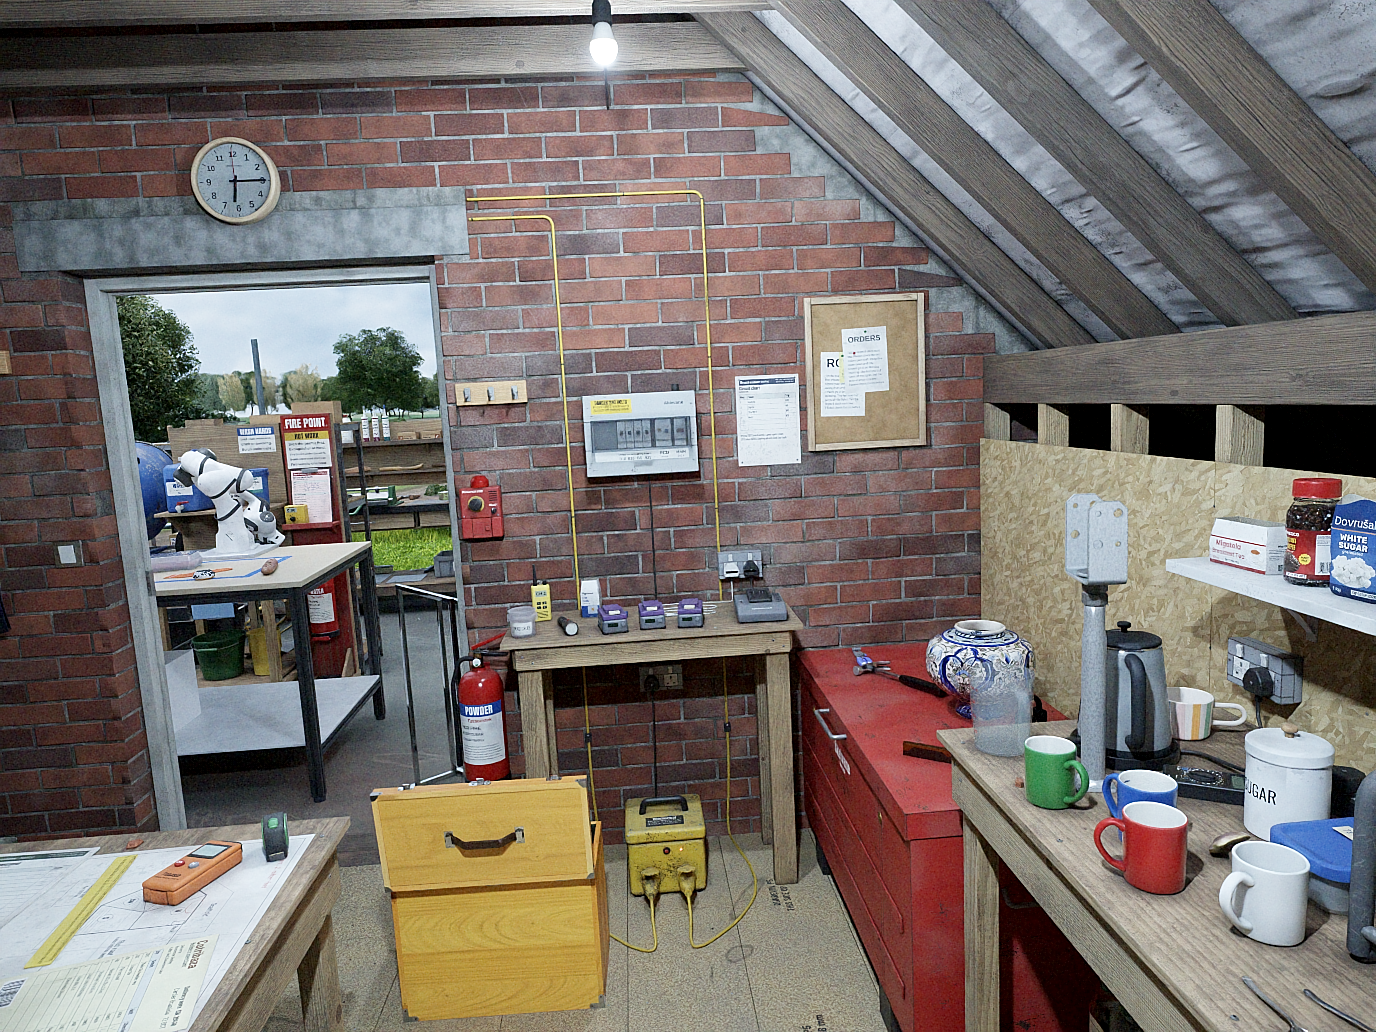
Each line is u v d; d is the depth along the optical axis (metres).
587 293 2.868
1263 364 1.678
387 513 6.661
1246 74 1.370
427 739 4.215
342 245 2.794
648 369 2.916
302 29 2.706
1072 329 2.620
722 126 2.832
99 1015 1.122
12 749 2.932
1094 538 1.401
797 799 3.149
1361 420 1.879
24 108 2.678
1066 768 1.412
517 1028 2.221
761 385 2.944
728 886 2.817
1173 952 1.062
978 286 2.922
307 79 2.428
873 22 2.057
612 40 1.941
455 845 2.158
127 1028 1.095
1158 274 2.091
